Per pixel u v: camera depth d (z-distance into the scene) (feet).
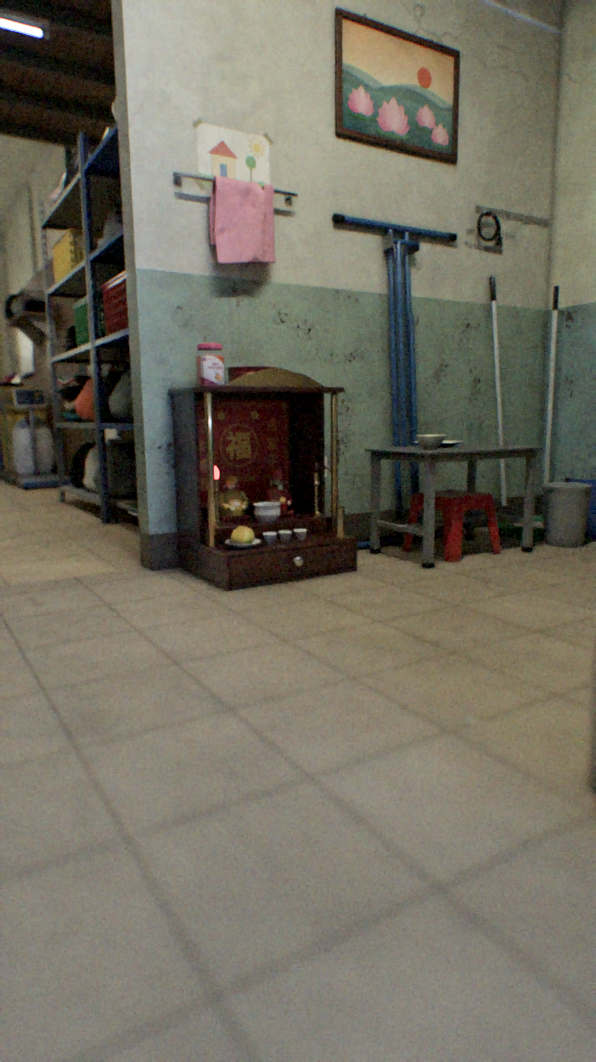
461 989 2.223
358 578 7.842
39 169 37.443
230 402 8.560
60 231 35.031
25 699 4.572
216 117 8.008
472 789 3.405
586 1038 2.043
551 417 11.002
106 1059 1.996
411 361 9.619
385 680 4.818
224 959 2.358
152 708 4.404
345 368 9.439
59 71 13.653
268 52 8.226
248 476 8.838
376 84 9.033
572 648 5.422
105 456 12.013
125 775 3.582
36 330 22.183
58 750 3.862
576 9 10.386
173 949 2.406
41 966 2.338
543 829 3.071
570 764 3.635
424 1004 2.168
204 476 8.517
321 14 8.514
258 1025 2.101
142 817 3.203
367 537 10.056
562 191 10.901
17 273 46.854
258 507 8.090
